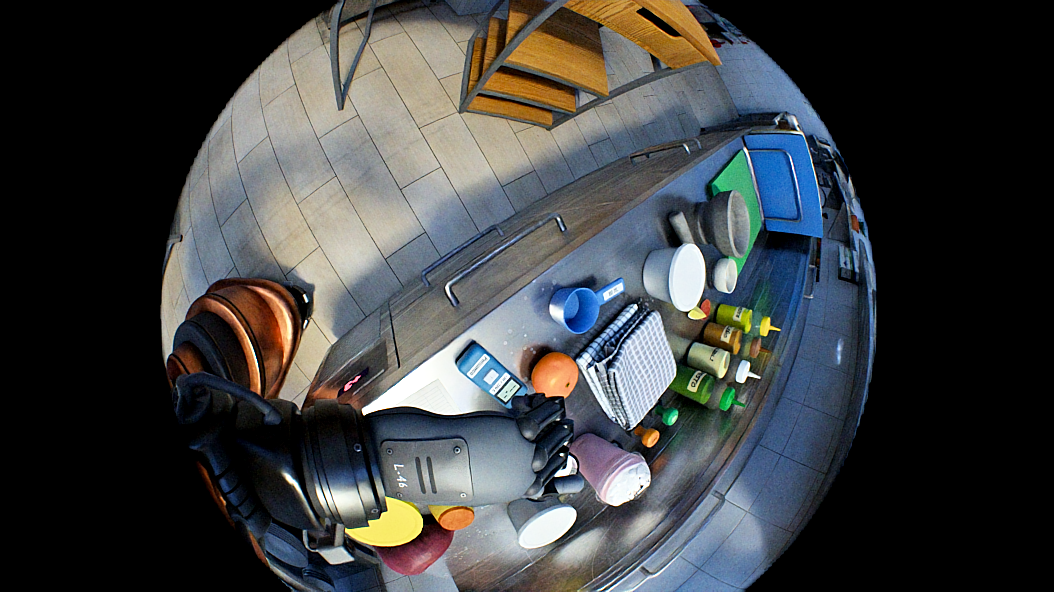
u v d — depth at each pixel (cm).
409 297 75.1
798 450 44.3
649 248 47.9
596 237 42.0
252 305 57.2
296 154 78.8
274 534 41.9
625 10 33.8
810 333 68.7
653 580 42.5
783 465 45.3
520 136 121.5
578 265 41.4
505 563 43.8
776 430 55.9
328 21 41.9
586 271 42.2
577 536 43.9
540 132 125.4
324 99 76.7
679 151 79.3
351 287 102.9
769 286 67.3
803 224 63.0
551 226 62.2
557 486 15.4
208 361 33.0
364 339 65.0
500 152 119.2
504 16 98.3
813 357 61.3
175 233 41.4
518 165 124.3
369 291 106.6
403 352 41.6
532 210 96.9
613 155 147.7
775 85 134.7
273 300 68.3
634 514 42.5
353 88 81.5
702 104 188.6
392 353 46.2
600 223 45.5
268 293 67.1
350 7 41.0
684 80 172.5
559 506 40.7
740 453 41.1
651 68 151.7
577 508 49.8
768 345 53.5
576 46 74.2
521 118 114.4
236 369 42.4
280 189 79.3
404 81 91.2
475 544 43.9
